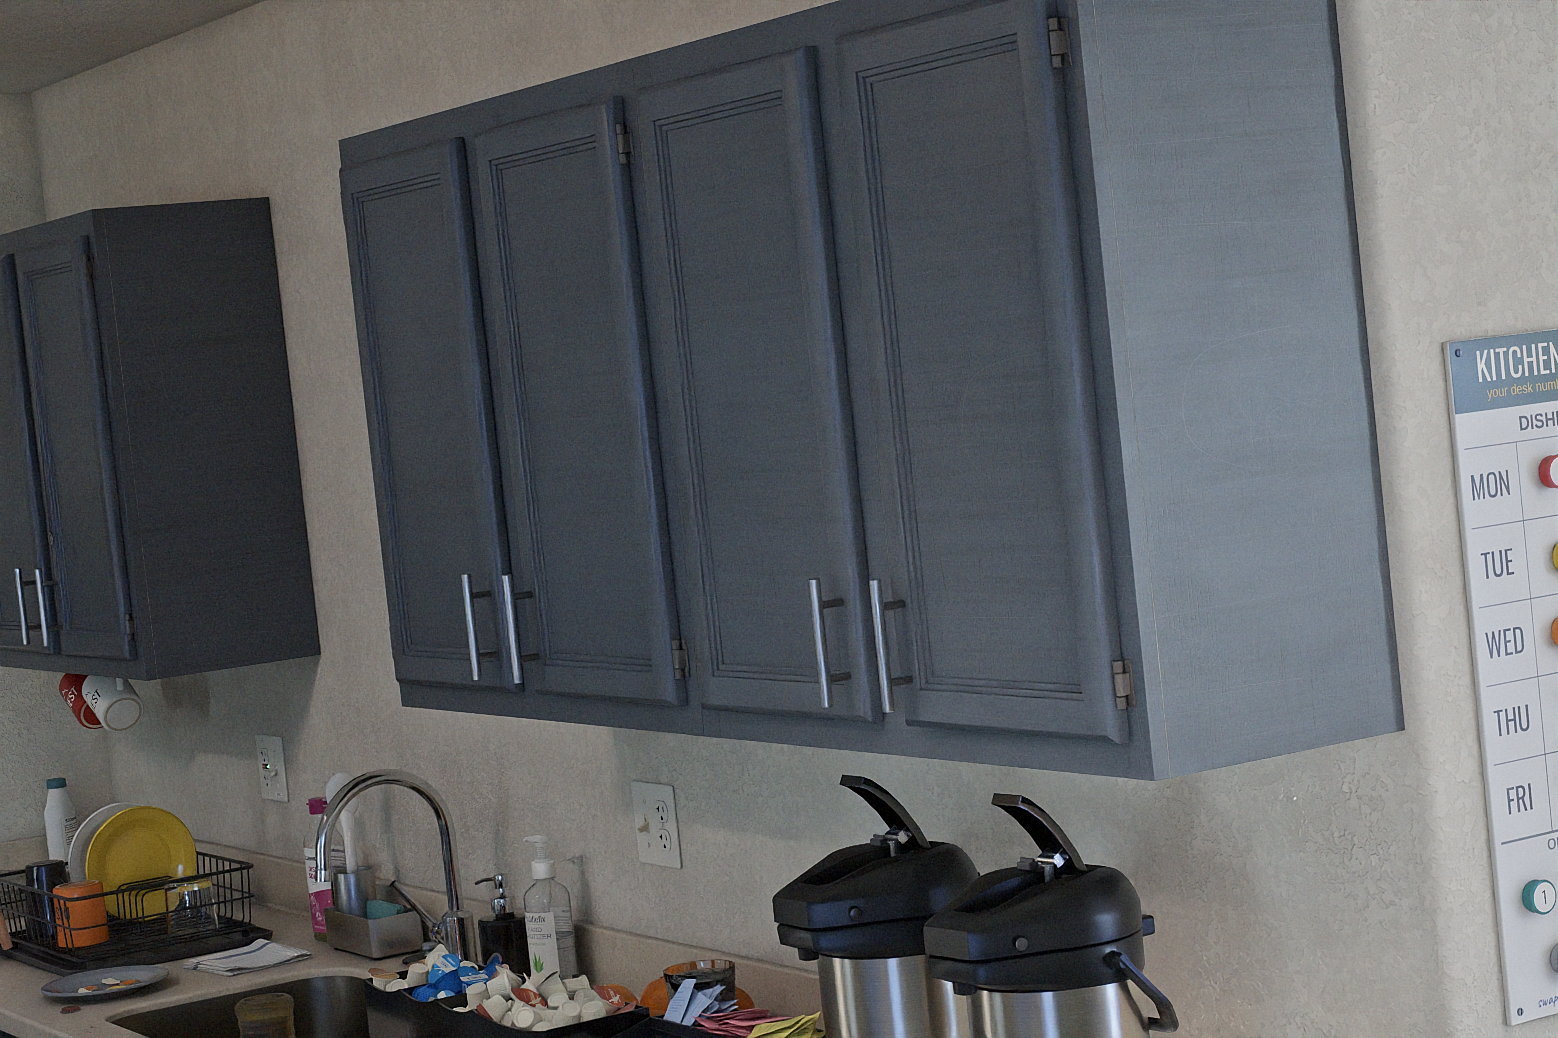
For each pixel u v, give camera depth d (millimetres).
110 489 5058
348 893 4969
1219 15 2881
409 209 3991
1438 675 2977
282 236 5148
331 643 5174
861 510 3192
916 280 3043
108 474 5056
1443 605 2981
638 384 3524
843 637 3214
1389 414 2962
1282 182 2919
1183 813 3298
